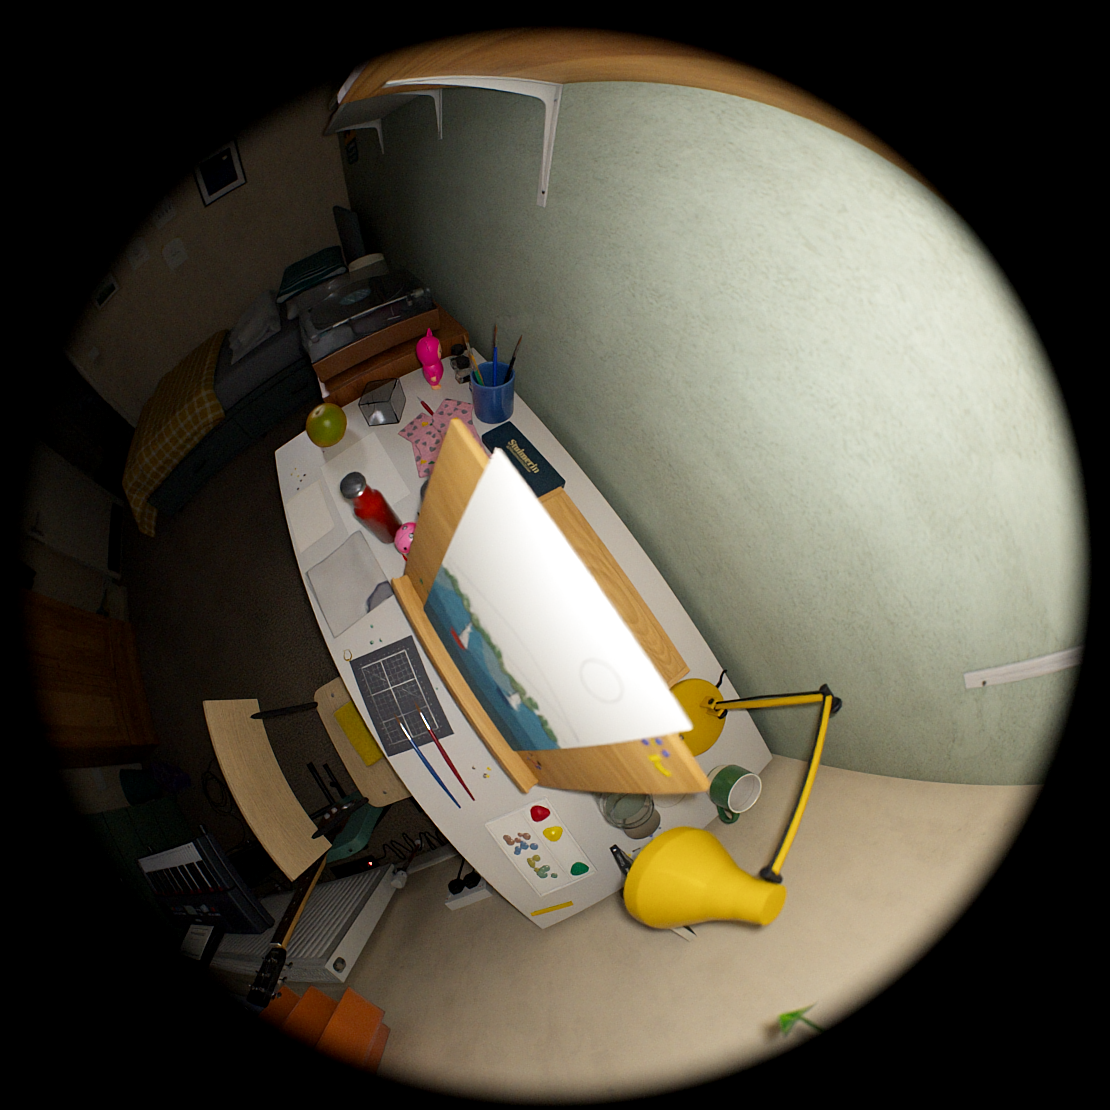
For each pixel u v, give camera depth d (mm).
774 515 326
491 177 273
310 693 1066
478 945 353
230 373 899
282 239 801
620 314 341
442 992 204
